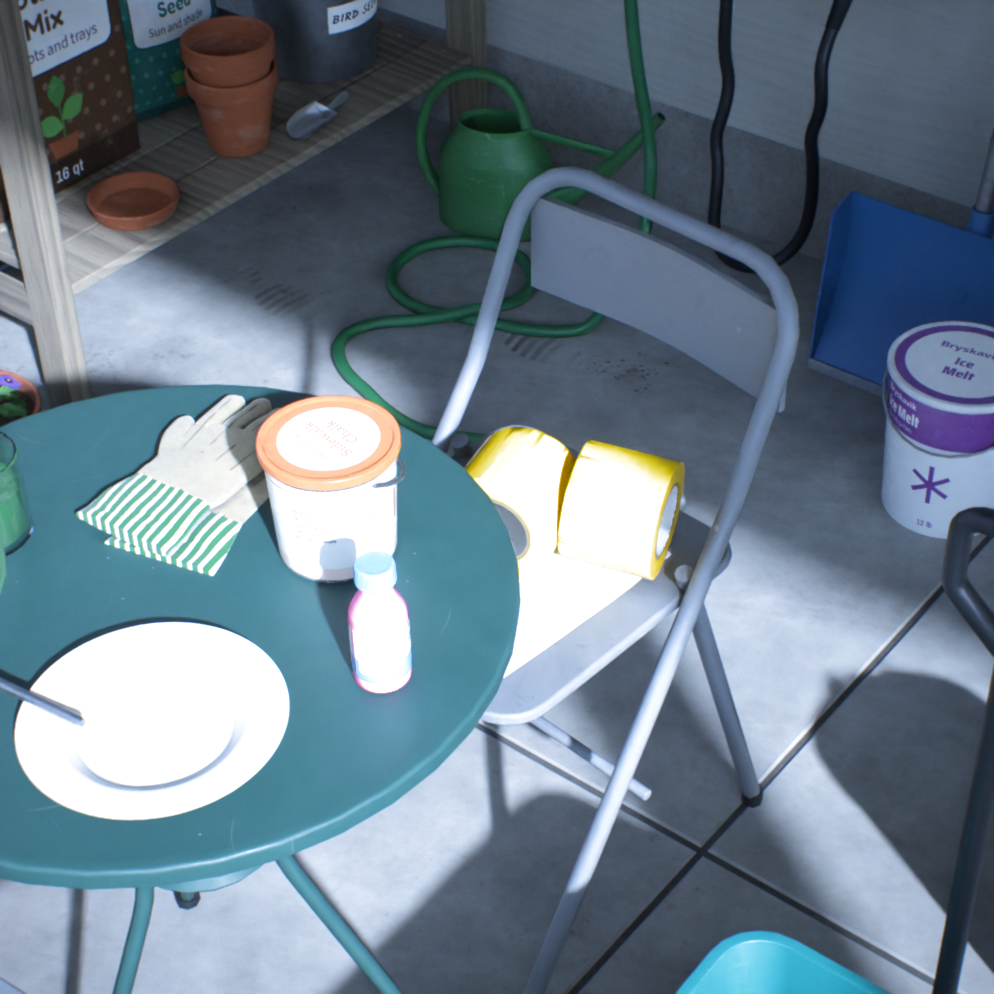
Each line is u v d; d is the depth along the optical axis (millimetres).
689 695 2575
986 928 2266
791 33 3211
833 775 2459
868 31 3107
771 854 2360
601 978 2222
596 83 3529
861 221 3038
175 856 1441
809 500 2889
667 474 2001
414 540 1719
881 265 3058
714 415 3059
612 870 2345
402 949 2259
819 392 3101
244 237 3506
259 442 1636
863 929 2269
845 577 2753
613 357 3189
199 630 1604
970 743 2497
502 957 2247
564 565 2089
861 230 3047
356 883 2337
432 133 3797
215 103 3155
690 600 2030
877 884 2320
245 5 4035
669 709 2555
